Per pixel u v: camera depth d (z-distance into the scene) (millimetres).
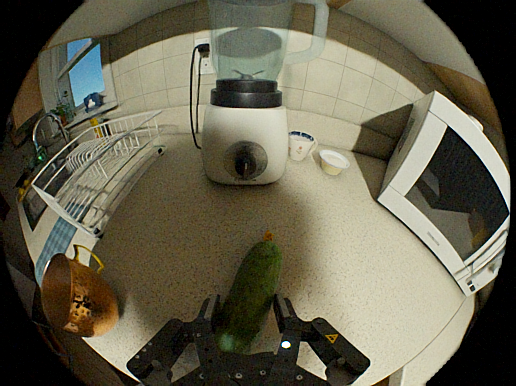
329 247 202
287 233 219
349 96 332
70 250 132
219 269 175
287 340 60
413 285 132
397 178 205
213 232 213
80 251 141
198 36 240
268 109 196
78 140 444
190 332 69
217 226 221
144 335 94
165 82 337
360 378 50
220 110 192
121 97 348
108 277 132
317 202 268
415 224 192
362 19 134
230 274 171
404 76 215
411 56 147
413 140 161
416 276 142
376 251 192
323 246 204
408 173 182
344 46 224
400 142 310
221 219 231
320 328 69
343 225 232
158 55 266
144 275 152
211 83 351
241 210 246
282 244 206
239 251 195
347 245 204
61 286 53
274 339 115
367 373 53
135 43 211
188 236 204
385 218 244
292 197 274
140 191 261
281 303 106
